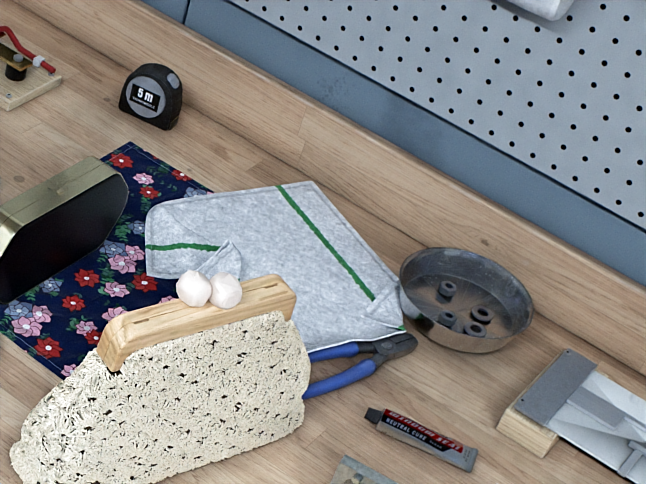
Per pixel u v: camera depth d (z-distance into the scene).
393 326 1.519
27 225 1.397
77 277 1.513
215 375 1.278
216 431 1.313
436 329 1.502
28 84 1.744
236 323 1.254
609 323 1.549
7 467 1.302
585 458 1.440
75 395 1.229
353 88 1.648
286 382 1.339
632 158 1.442
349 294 1.567
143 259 1.554
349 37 1.593
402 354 1.500
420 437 1.395
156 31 1.774
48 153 1.670
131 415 1.246
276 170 1.723
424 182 1.620
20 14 1.890
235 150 1.740
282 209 1.663
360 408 1.439
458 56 1.517
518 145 1.518
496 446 1.431
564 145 1.484
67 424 1.226
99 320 1.468
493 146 1.565
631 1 1.371
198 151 1.725
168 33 1.763
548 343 1.566
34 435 1.250
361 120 1.661
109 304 1.489
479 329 1.544
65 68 1.811
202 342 1.242
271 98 1.706
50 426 1.240
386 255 1.635
